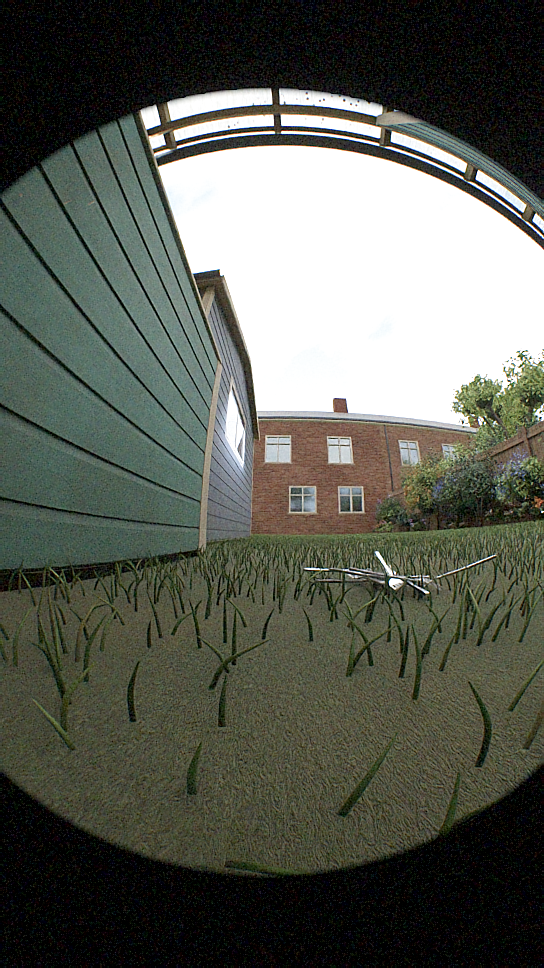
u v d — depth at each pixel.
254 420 4.359
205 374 1.030
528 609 0.113
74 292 0.224
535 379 2.693
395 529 8.738
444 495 4.567
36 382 0.213
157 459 0.644
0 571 0.185
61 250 0.146
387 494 9.698
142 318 0.461
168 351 0.641
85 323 0.283
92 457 0.376
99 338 0.335
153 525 0.626
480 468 3.401
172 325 0.633
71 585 0.263
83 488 0.348
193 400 0.908
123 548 0.468
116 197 0.166
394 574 0.425
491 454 3.617
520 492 2.110
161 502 0.672
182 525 0.830
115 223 0.219
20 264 0.092
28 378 0.196
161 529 0.668
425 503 5.552
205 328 0.952
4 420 0.168
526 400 3.199
